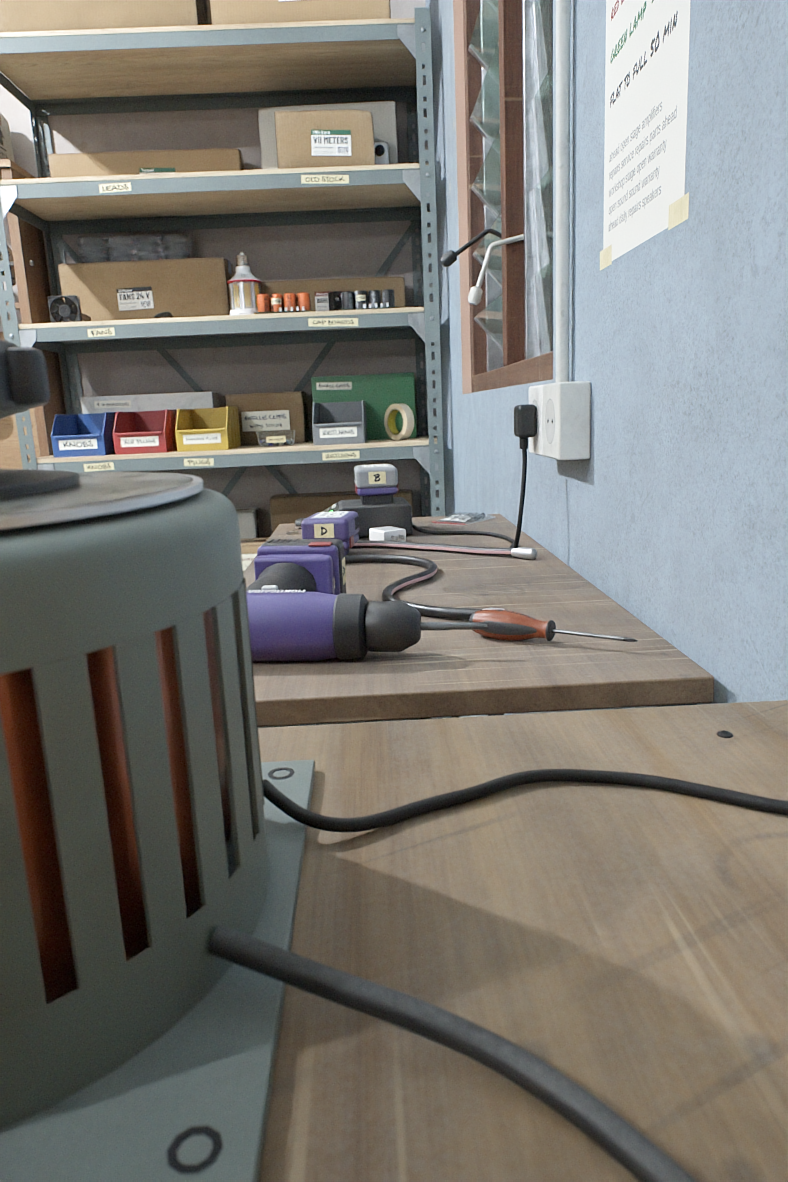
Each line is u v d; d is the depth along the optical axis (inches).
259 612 25.70
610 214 32.26
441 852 13.23
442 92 88.21
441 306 100.79
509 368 61.37
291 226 106.70
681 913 11.39
